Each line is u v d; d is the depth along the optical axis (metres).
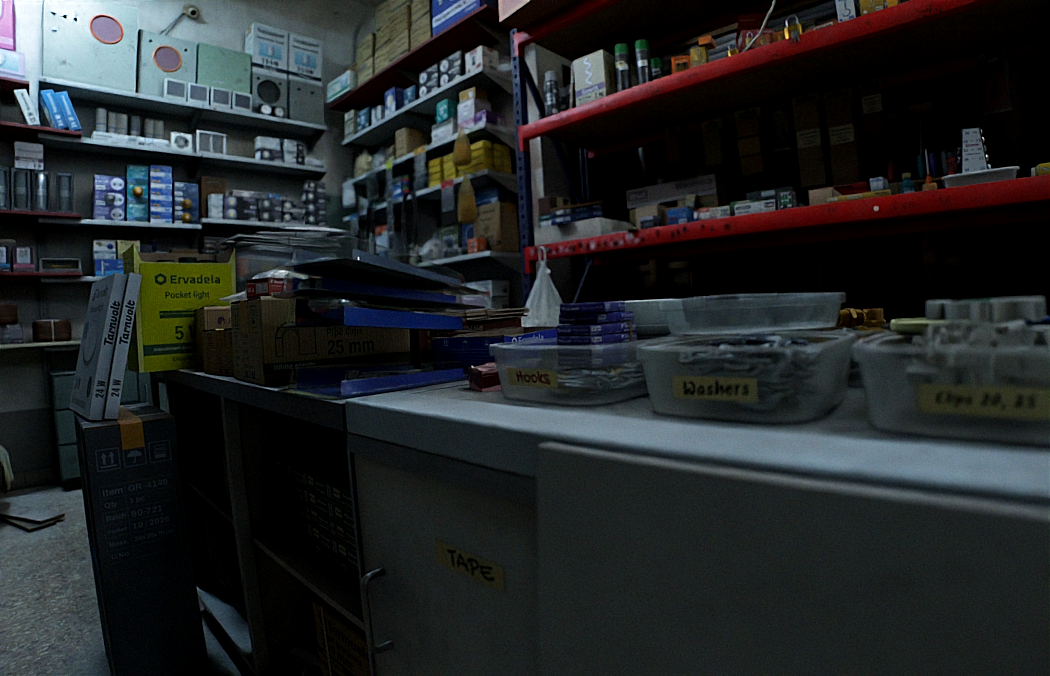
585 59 2.407
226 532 1.359
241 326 0.939
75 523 2.247
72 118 2.734
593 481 0.366
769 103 2.333
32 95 2.823
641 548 0.338
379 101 4.044
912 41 1.694
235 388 0.941
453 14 3.019
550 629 0.392
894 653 0.232
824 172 2.148
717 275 2.864
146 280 1.259
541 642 0.398
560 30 2.625
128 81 3.010
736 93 2.237
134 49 3.025
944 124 2.050
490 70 2.981
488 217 3.108
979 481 0.226
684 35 2.599
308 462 1.067
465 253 3.234
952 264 2.072
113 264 2.958
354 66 3.975
